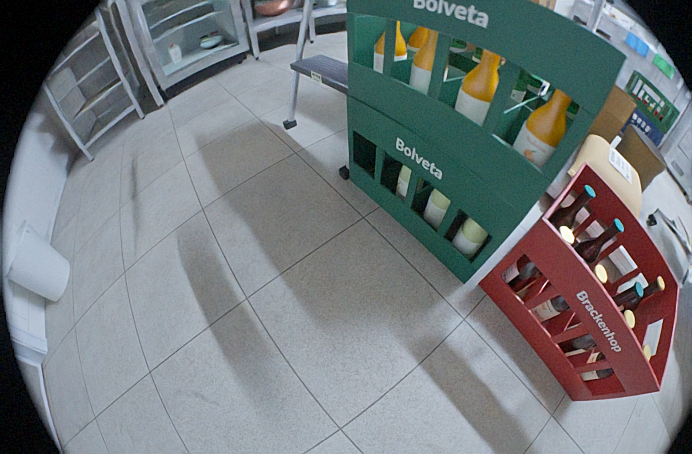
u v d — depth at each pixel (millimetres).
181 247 561
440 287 523
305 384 425
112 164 784
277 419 389
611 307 240
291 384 424
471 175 339
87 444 241
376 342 468
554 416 369
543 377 417
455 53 379
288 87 965
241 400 400
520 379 421
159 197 650
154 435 328
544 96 325
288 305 500
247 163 705
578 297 295
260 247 563
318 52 1233
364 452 364
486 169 310
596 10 231
